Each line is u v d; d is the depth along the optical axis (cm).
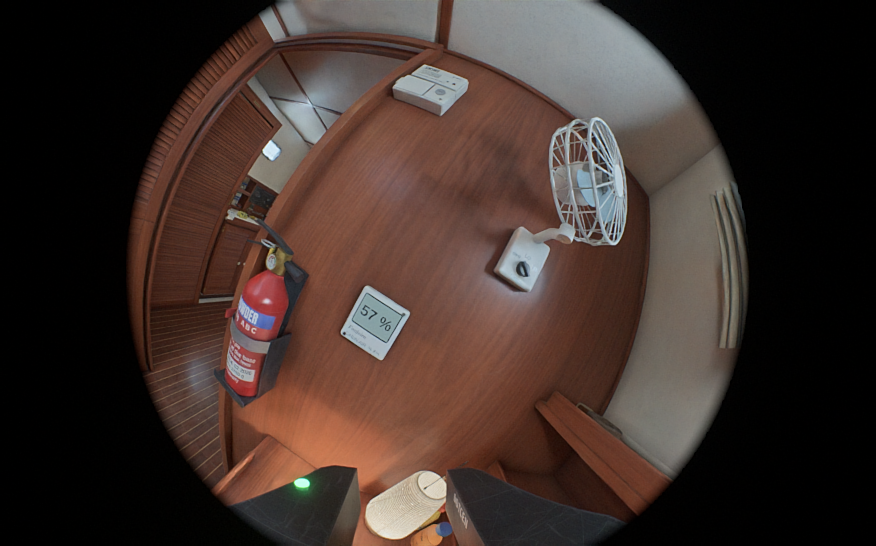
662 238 29.9
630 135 26.8
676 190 23.7
